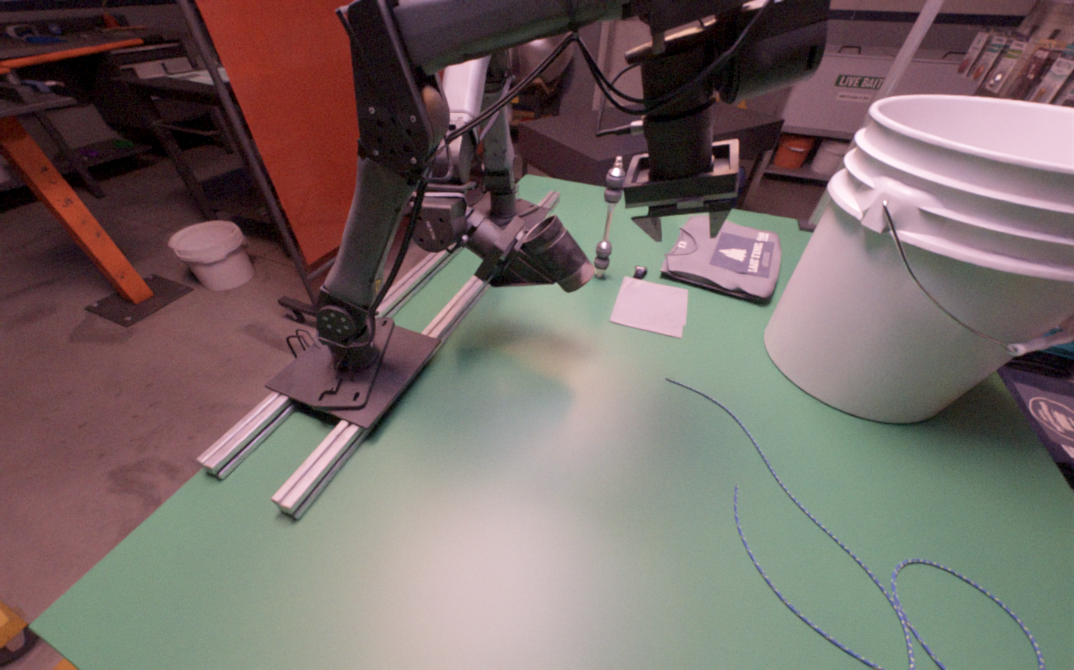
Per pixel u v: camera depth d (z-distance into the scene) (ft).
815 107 9.315
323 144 5.162
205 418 4.954
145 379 5.415
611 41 11.997
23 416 4.951
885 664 1.233
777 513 1.577
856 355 1.757
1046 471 1.723
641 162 1.382
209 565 1.421
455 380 2.075
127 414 4.988
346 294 1.582
